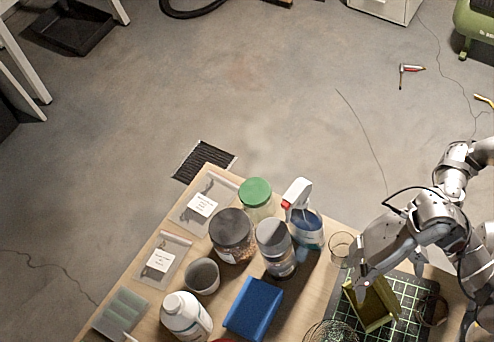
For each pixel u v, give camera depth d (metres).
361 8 2.864
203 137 2.454
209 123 2.495
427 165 2.396
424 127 2.503
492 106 2.558
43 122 2.483
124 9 2.872
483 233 1.492
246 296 1.171
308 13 2.878
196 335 1.114
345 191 2.321
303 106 2.555
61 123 2.482
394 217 0.911
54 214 2.242
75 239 2.186
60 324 2.009
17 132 2.452
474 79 2.658
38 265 2.127
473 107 2.568
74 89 2.586
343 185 2.336
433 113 2.546
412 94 2.603
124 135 2.453
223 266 1.257
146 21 2.829
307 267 1.259
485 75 2.673
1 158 2.379
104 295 2.069
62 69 2.650
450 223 0.861
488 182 2.355
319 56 2.721
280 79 2.639
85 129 2.467
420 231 0.864
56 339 1.981
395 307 1.113
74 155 2.393
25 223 2.219
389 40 2.786
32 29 2.692
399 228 0.886
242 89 2.603
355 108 2.554
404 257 0.881
